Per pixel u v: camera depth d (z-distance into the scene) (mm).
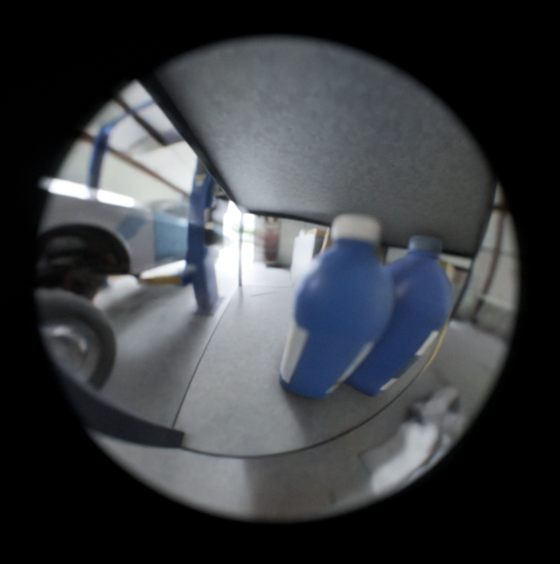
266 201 387
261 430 80
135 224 509
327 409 108
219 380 147
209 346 218
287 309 434
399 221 261
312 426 85
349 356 87
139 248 605
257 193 318
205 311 1106
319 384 113
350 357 87
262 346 248
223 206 980
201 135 76
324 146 104
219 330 277
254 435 72
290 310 429
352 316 77
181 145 1011
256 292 567
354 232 75
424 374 314
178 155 1235
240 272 598
